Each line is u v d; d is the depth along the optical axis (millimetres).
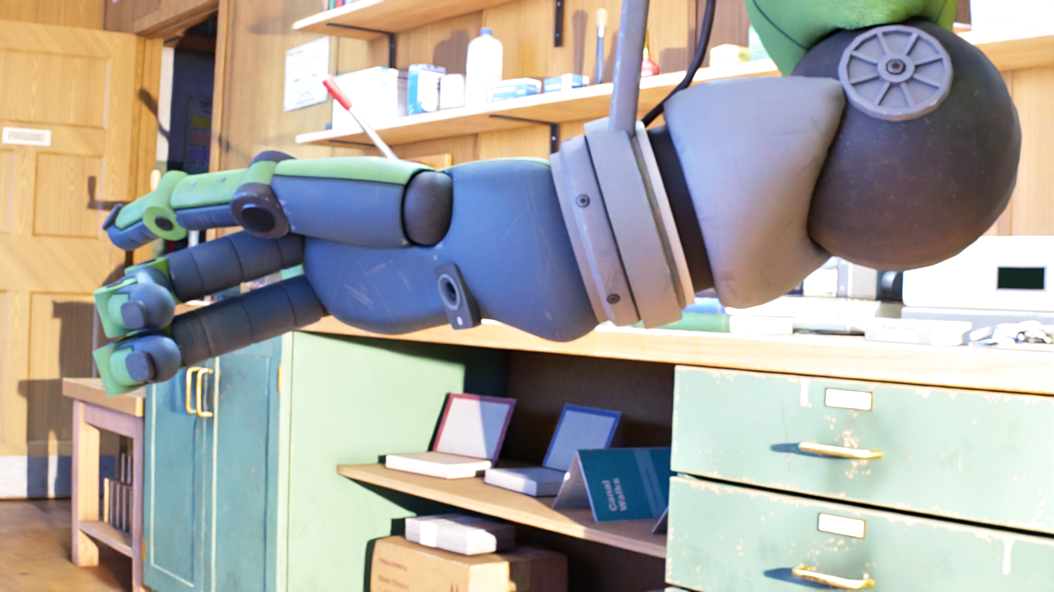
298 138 3937
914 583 1616
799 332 2092
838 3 385
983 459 1542
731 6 2833
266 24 4676
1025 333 1590
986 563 1531
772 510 1816
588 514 2506
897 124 363
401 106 3687
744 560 1855
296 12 4487
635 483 2497
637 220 377
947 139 362
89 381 4244
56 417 5589
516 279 396
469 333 2363
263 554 3075
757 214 370
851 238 385
